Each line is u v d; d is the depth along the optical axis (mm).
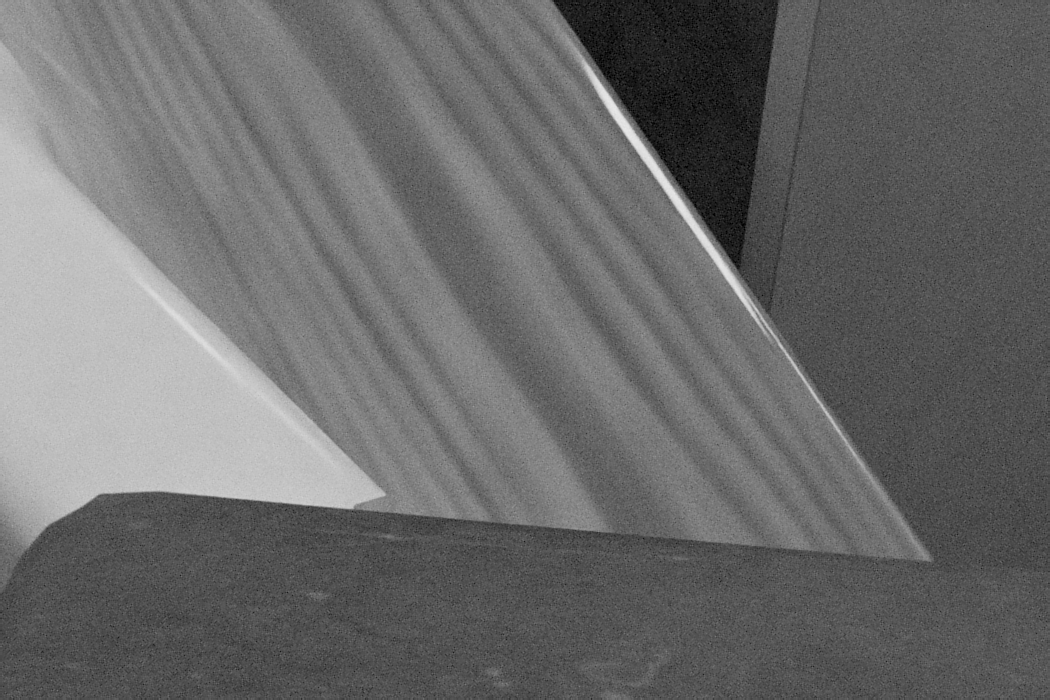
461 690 56
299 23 509
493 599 61
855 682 58
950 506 1084
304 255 467
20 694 54
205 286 461
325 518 65
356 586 61
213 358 370
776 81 870
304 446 361
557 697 56
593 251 471
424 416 443
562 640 59
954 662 60
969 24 875
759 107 886
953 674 59
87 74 497
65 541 63
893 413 1014
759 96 883
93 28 506
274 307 458
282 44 505
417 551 64
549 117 494
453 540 65
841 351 967
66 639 56
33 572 62
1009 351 1026
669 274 468
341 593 60
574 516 430
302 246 469
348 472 360
